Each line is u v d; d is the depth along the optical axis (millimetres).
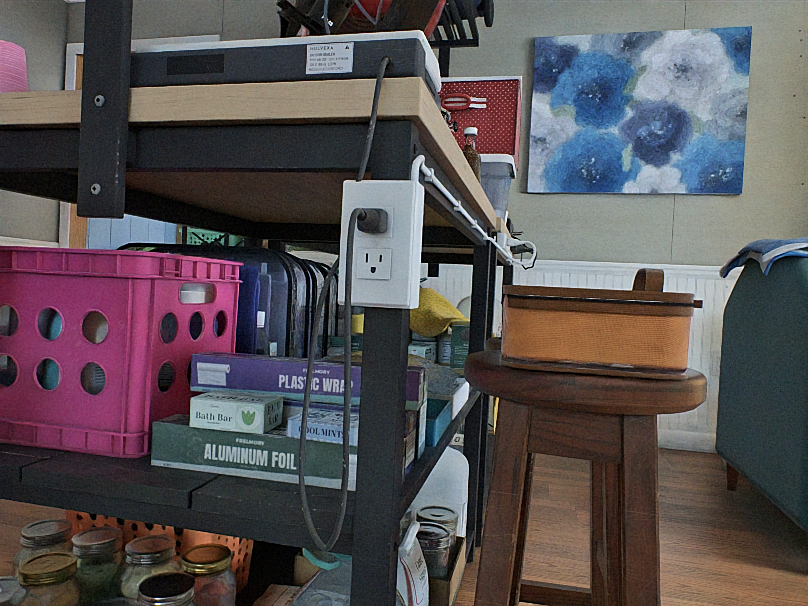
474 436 1497
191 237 3011
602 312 552
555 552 1598
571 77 2874
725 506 2031
